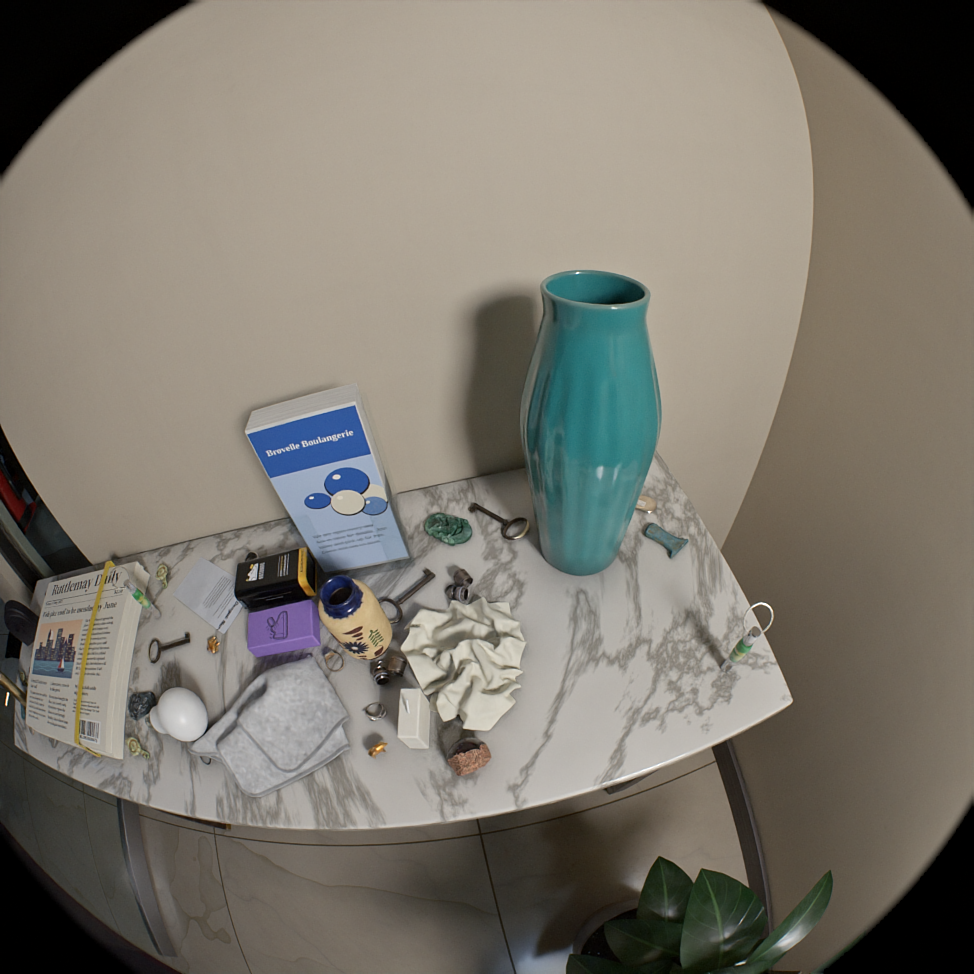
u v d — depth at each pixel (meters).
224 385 0.423
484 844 0.863
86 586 0.473
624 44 0.202
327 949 0.610
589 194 0.348
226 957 0.475
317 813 0.317
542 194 0.345
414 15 0.169
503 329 0.448
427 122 0.275
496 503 0.550
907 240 0.189
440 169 0.314
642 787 0.911
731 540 0.823
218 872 0.748
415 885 0.787
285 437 0.358
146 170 0.215
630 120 0.283
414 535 0.530
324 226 0.332
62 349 0.308
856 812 0.340
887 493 0.377
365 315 0.408
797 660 0.615
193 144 0.220
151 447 0.448
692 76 0.223
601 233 0.381
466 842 0.870
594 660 0.401
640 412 0.308
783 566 0.652
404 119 0.269
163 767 0.334
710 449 0.639
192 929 0.528
